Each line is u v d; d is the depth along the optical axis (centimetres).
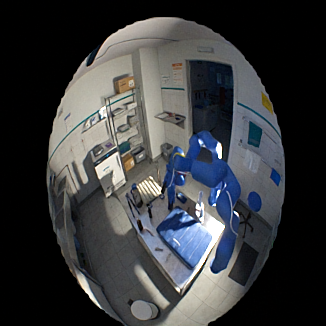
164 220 107.0
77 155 215.9
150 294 131.6
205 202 230.8
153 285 141.5
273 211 133.1
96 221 222.5
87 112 203.0
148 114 276.2
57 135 148.8
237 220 44.6
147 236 103.2
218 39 94.7
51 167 149.4
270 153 120.8
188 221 103.2
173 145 324.9
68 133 178.7
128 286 138.9
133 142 288.5
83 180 245.9
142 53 198.0
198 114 375.7
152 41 155.8
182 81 215.0
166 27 88.8
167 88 254.7
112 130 267.1
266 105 94.3
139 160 316.7
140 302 92.8
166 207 122.5
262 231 153.2
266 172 139.0
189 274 77.0
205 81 380.7
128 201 129.6
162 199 129.9
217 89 991.8
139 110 291.1
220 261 50.3
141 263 166.2
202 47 135.2
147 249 162.3
